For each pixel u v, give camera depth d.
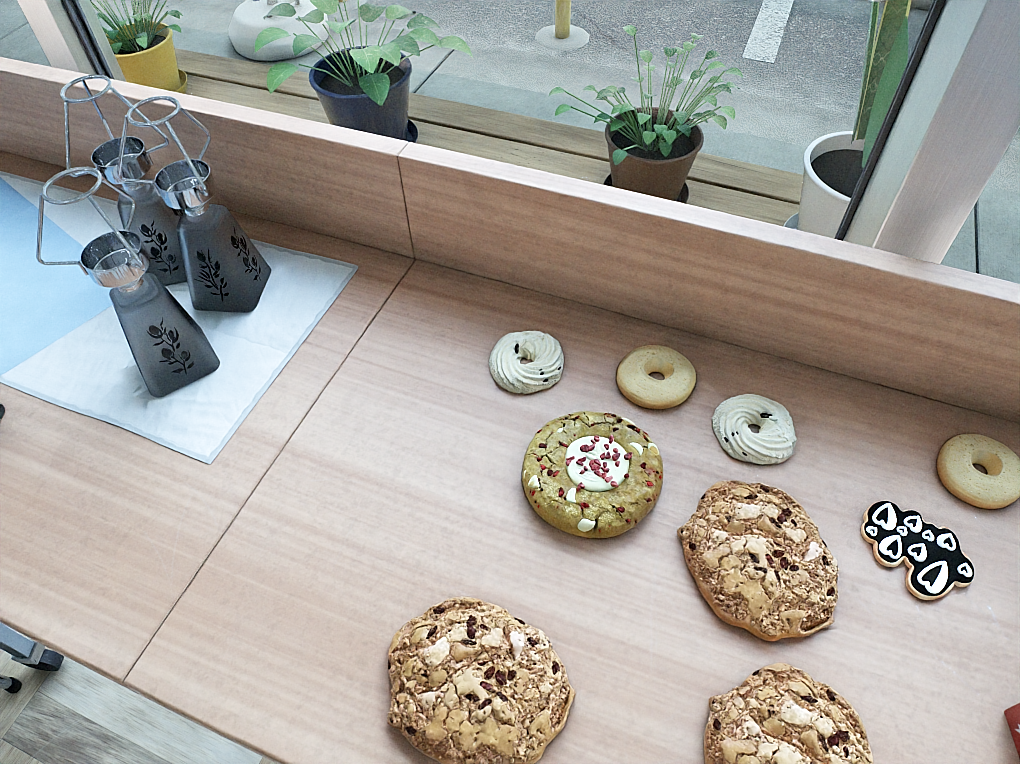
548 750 0.393
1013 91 0.406
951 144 0.443
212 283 0.582
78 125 0.679
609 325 0.591
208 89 1.370
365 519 0.484
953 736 0.393
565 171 1.185
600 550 0.468
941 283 0.463
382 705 0.409
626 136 1.027
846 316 0.512
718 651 0.426
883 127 0.582
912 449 0.512
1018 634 0.428
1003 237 2.002
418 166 0.558
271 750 0.394
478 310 0.604
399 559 0.466
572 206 0.531
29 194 0.714
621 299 0.585
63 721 1.231
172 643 0.432
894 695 0.408
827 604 0.431
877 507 0.477
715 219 0.505
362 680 0.418
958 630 0.430
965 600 0.442
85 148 0.704
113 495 0.497
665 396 0.531
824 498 0.489
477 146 1.233
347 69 1.161
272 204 0.660
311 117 1.299
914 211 0.486
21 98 0.681
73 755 1.196
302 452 0.518
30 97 0.674
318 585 0.455
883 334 0.511
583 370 0.562
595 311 0.601
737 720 0.389
